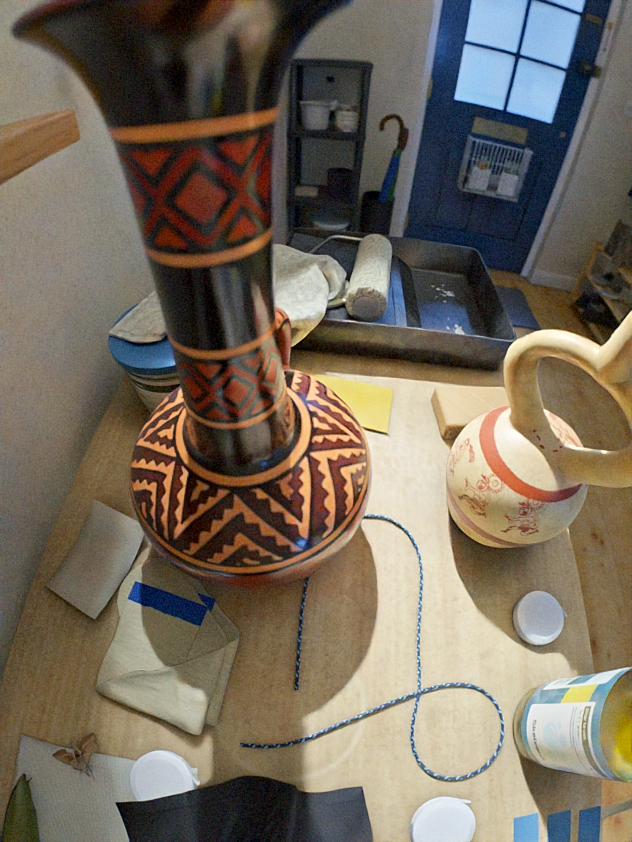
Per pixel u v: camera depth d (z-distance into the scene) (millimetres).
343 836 187
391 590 333
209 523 233
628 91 1226
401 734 254
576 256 2033
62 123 141
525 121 1538
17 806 161
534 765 229
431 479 409
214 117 94
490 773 229
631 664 881
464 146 1713
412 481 407
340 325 480
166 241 128
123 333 384
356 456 280
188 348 172
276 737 250
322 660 292
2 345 281
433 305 610
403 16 1196
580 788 209
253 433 223
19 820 153
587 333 1934
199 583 326
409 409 470
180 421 265
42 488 354
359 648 300
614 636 945
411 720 259
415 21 1208
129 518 345
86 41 62
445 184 1892
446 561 352
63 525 348
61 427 384
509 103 1495
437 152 1753
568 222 1876
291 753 242
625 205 1709
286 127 1469
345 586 334
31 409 331
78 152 324
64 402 386
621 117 1342
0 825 159
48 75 239
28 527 330
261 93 96
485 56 1333
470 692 275
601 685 183
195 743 241
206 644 284
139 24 59
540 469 270
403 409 470
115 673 261
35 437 340
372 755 243
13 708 230
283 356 324
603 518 1215
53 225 319
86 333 414
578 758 166
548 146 1613
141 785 203
